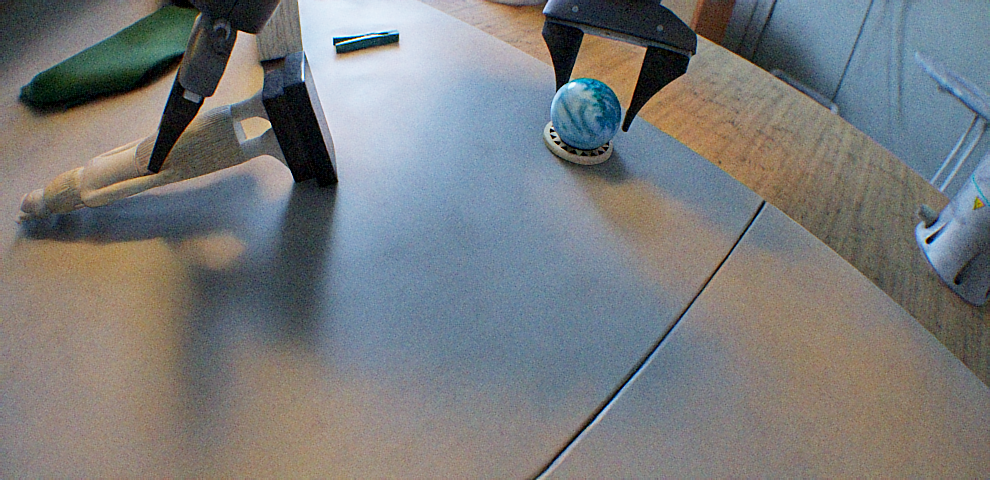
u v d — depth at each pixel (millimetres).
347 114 425
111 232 315
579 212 361
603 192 378
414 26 559
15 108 428
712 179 404
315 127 319
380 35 514
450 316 293
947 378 268
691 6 1278
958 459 221
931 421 244
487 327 290
